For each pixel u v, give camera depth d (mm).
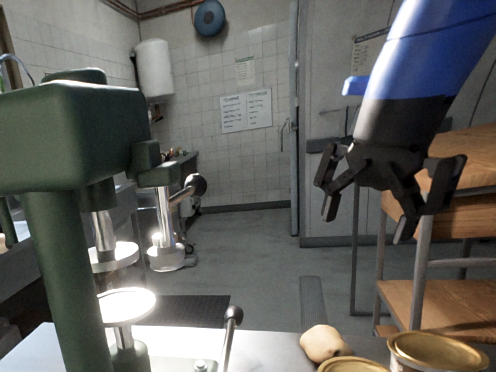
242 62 4515
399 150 436
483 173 1049
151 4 4611
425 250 1157
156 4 4594
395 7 2759
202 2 4435
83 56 3449
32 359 741
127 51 4391
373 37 2826
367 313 2276
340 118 3001
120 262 445
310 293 2651
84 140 309
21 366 724
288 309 2493
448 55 384
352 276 2221
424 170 1204
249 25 4367
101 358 407
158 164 417
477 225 1123
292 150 3555
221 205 5231
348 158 483
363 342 634
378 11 2783
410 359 512
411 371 518
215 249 3839
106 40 3897
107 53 3906
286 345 657
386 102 412
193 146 5058
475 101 2813
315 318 2339
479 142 1456
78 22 3387
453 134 1764
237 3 4332
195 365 592
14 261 1599
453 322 1310
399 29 400
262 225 4377
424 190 1123
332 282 2762
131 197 2784
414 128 411
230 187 5098
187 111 4921
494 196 1092
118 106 369
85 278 377
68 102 294
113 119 358
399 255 3029
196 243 4124
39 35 2849
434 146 1576
